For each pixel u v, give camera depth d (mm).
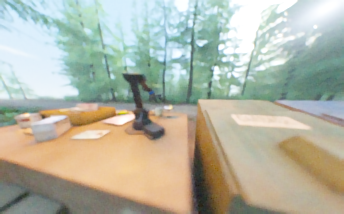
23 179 267
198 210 528
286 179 185
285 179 185
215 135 342
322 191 165
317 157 185
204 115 498
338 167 160
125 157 244
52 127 342
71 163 221
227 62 13425
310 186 172
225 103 650
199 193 522
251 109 534
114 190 158
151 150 276
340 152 168
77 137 348
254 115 436
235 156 240
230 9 11012
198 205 535
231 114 459
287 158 226
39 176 229
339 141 192
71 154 255
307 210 144
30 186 266
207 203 353
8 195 267
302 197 159
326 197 157
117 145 303
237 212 192
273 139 287
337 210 143
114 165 215
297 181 181
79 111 535
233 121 397
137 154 257
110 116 695
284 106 583
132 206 165
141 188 162
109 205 185
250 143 278
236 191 184
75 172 195
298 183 178
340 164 158
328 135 290
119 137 362
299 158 214
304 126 338
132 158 240
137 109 429
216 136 332
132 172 196
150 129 365
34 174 233
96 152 265
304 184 176
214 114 468
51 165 214
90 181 175
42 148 284
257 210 179
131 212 171
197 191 593
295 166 208
